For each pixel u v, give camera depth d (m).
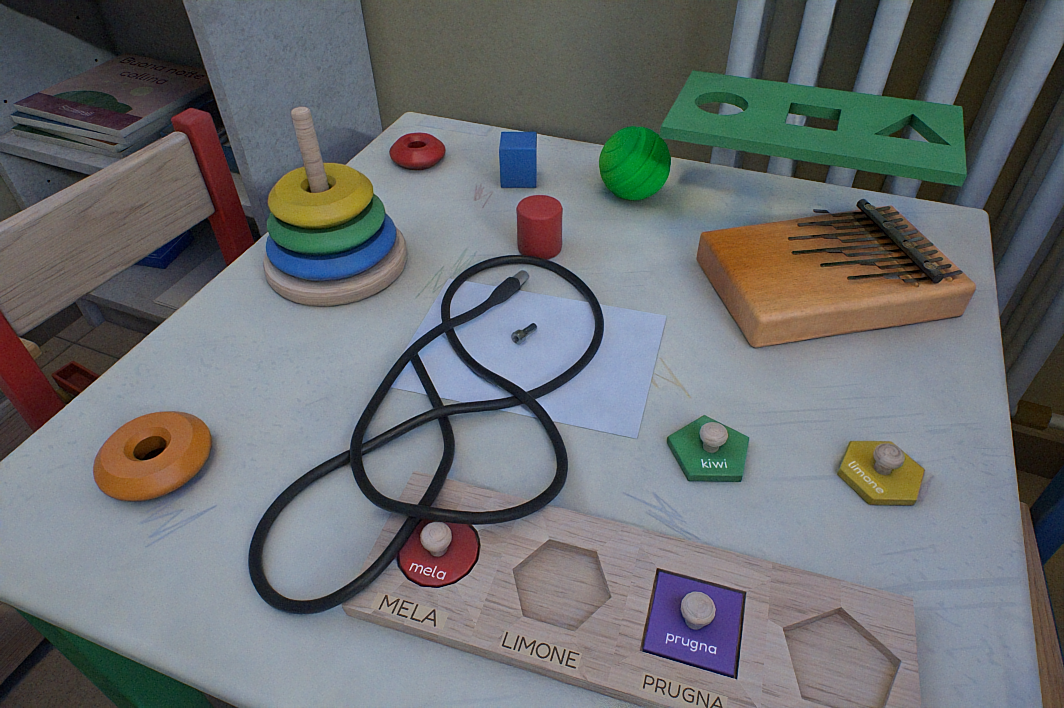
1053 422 0.859
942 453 0.455
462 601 0.375
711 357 0.520
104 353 1.237
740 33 0.677
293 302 0.570
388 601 0.375
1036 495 1.004
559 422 0.477
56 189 1.149
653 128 0.932
